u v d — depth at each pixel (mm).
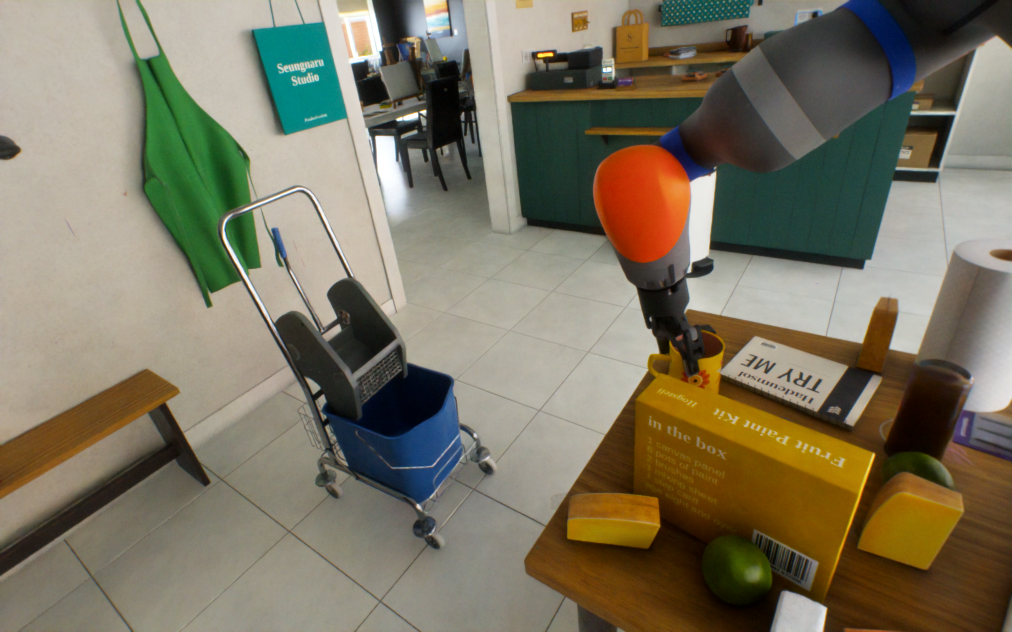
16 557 1526
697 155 706
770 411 827
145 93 1645
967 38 498
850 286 2531
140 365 1846
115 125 1646
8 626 1493
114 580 1584
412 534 1597
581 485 745
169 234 1840
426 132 4632
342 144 2366
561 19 3679
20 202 1495
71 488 1745
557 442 1861
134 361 1828
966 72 3286
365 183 2498
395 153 6155
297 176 2210
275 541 1636
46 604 1540
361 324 1635
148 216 1774
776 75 535
